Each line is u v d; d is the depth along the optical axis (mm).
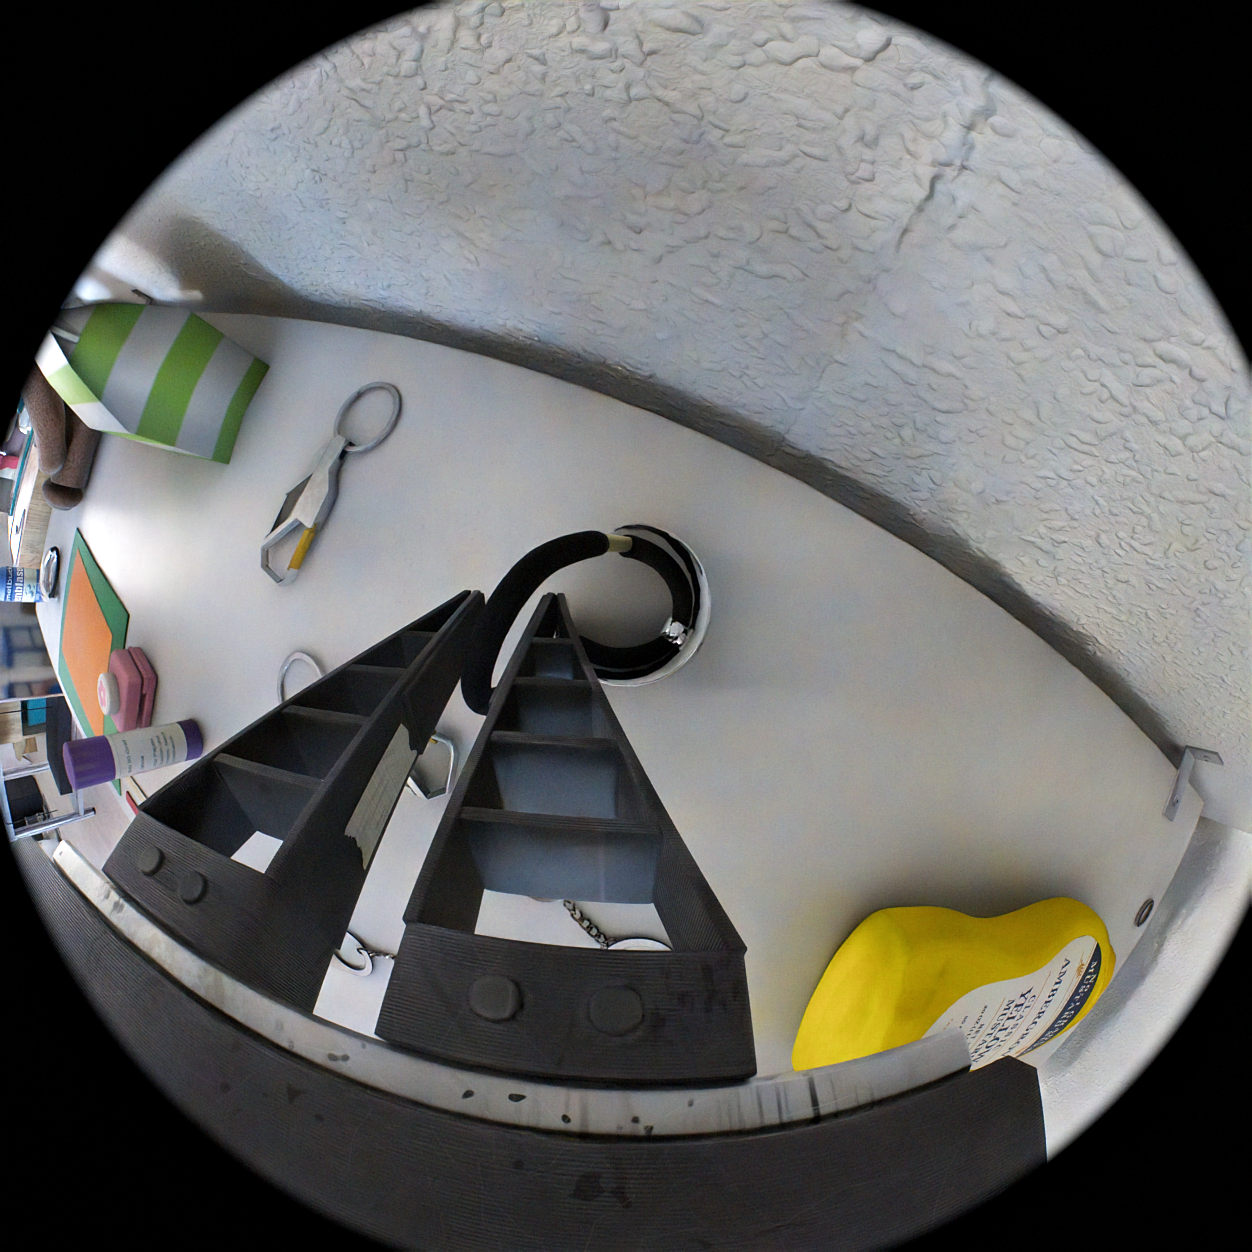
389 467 156
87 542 175
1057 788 143
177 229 76
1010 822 144
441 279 129
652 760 152
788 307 90
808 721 149
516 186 74
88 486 176
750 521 150
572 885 53
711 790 151
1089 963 92
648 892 53
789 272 78
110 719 170
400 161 64
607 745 60
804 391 122
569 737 61
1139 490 62
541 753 60
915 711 147
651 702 152
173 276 132
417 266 122
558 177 69
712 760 151
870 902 148
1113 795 140
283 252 115
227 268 129
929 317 68
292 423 159
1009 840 144
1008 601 171
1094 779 141
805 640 149
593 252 96
